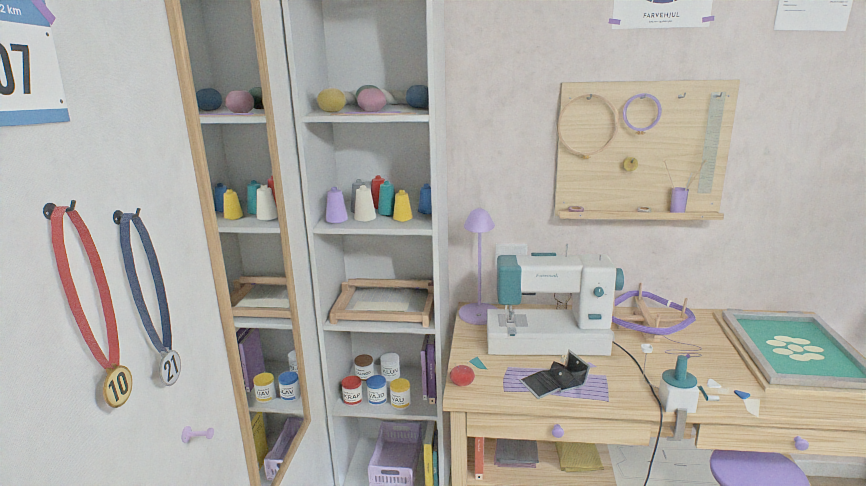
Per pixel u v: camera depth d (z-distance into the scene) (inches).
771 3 67.96
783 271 79.37
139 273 38.23
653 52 71.28
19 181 28.55
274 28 60.33
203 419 46.92
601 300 68.79
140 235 37.35
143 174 38.50
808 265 78.68
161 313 39.30
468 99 75.80
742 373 66.65
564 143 74.23
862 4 66.96
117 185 35.89
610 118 73.83
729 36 69.70
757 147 73.92
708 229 78.44
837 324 81.24
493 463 84.12
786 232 77.41
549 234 81.21
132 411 37.72
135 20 37.40
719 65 70.97
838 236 76.83
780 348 69.96
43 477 30.36
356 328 74.93
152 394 39.89
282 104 62.88
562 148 75.87
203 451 47.00
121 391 34.43
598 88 72.69
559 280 68.82
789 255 78.48
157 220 40.16
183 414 43.90
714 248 79.29
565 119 74.50
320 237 73.69
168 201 41.46
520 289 69.46
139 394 38.44
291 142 65.78
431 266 84.06
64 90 31.40
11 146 28.05
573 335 69.81
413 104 68.81
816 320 74.94
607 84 72.40
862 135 72.02
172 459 42.50
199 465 46.40
